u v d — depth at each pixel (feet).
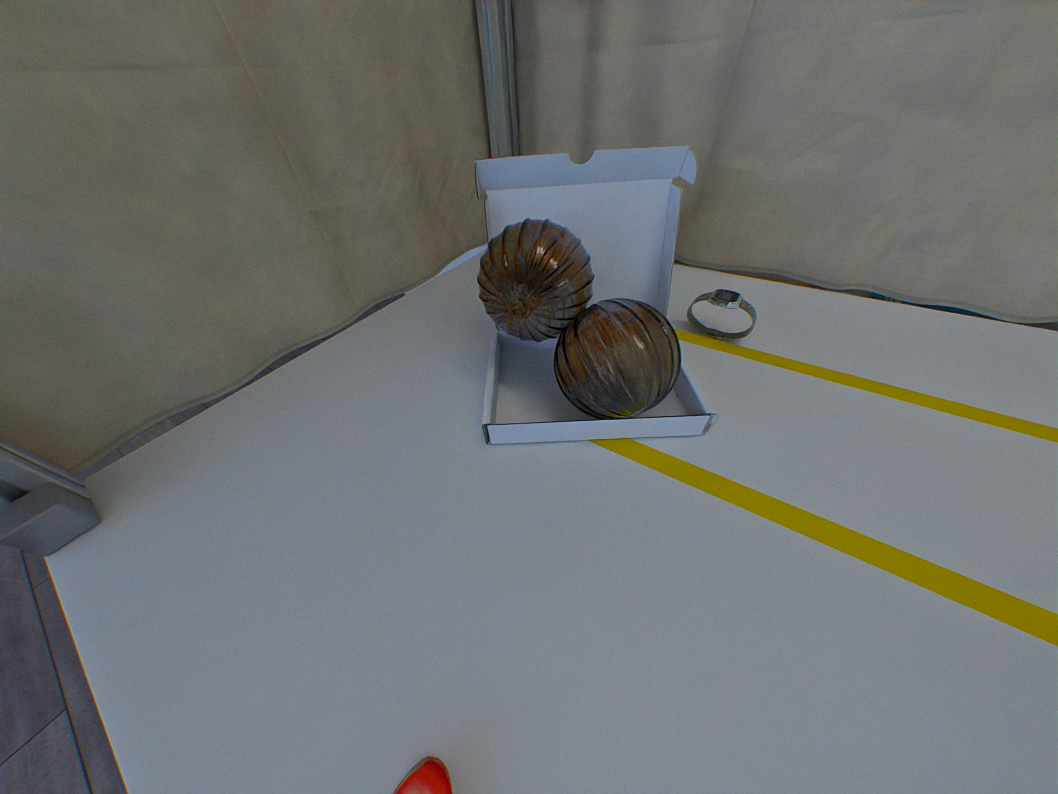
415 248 1.819
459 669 0.655
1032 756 0.536
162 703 0.643
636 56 1.527
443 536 0.850
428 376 1.321
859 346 1.309
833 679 0.615
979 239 1.300
